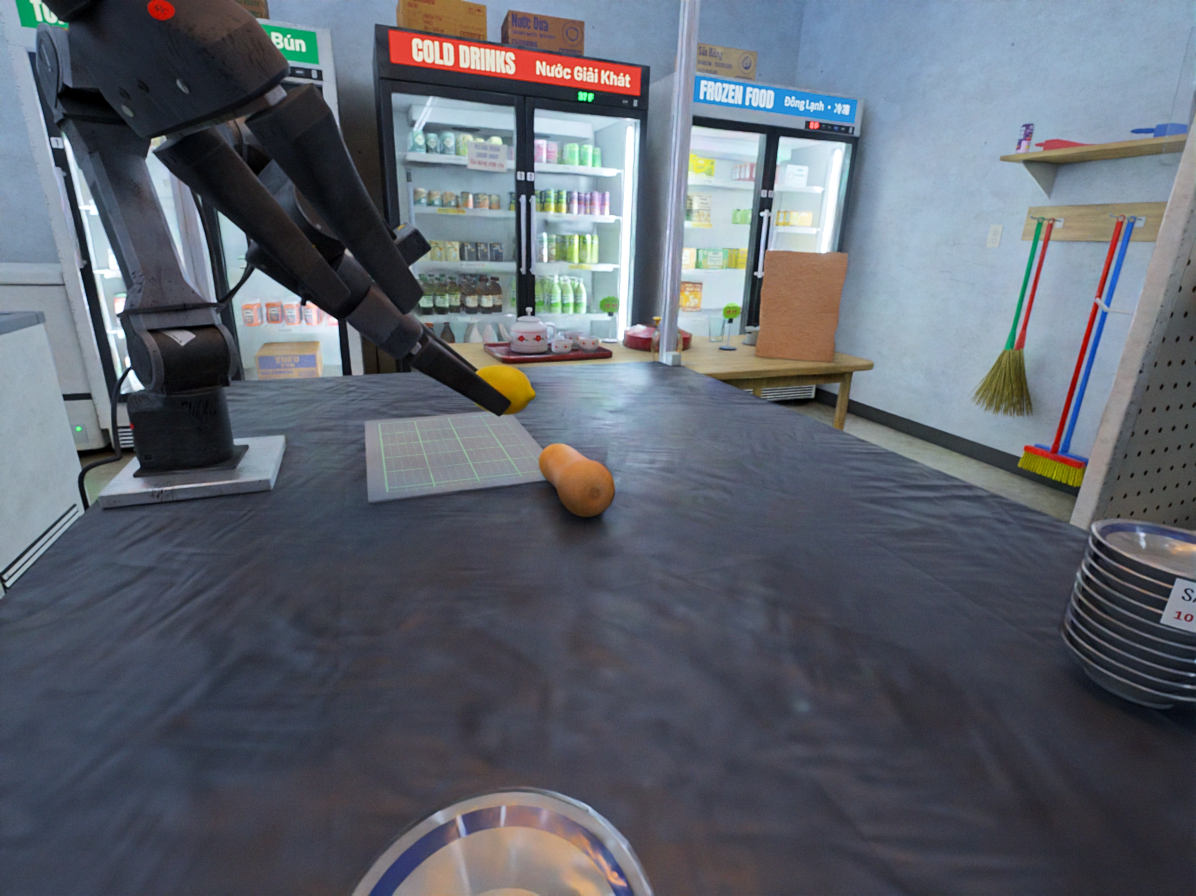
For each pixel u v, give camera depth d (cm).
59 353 272.1
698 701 36.7
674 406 102.9
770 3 416.1
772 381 194.7
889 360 382.0
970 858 27.7
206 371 63.7
